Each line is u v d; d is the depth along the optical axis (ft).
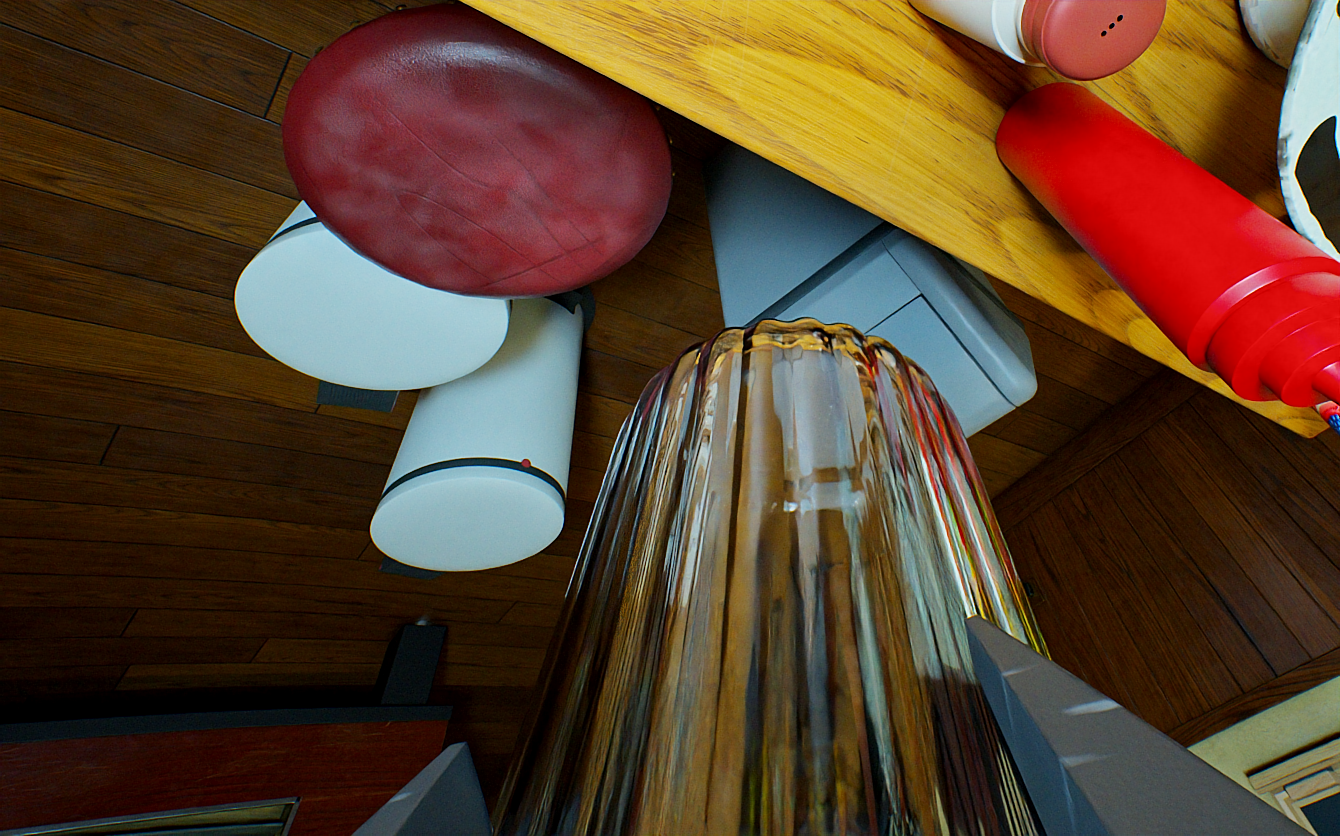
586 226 2.225
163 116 4.051
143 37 3.794
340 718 6.707
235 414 5.493
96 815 5.626
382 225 2.074
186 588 6.635
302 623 7.379
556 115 1.974
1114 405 8.098
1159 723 6.476
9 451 5.277
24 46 3.733
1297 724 5.762
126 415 5.288
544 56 1.897
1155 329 1.524
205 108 4.065
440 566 4.054
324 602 7.243
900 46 0.980
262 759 6.260
